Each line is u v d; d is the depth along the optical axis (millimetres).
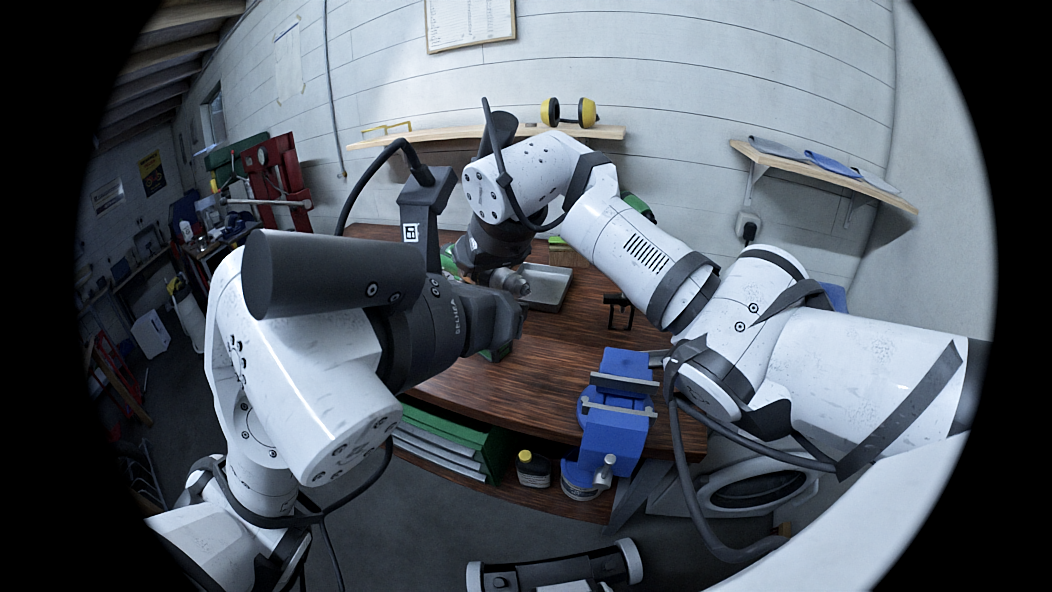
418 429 842
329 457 89
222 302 99
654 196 908
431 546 885
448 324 204
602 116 832
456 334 214
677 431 186
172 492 560
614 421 358
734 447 606
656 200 912
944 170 244
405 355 163
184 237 1600
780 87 595
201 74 1213
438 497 1088
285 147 967
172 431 916
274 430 84
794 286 177
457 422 858
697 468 695
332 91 1031
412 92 953
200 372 1464
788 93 592
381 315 162
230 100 1249
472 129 818
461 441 810
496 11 715
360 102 1028
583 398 519
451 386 576
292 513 171
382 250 140
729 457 633
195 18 522
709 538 95
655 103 762
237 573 64
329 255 107
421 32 821
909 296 428
